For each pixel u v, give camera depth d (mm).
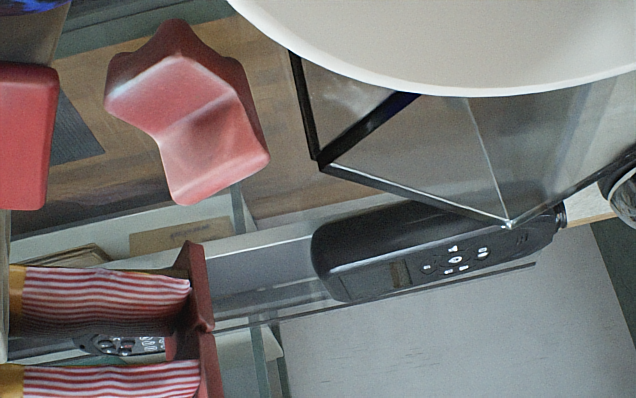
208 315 317
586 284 2154
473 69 82
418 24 82
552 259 2207
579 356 2051
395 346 2135
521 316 2133
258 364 1656
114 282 313
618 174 404
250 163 215
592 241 2219
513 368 2060
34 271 298
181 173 225
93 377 287
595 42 83
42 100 162
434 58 80
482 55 83
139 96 209
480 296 2178
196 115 222
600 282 2152
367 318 2187
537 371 2047
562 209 338
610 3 84
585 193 451
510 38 84
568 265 2191
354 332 2171
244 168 217
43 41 165
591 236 2228
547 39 84
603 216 491
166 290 320
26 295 296
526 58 83
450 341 2123
